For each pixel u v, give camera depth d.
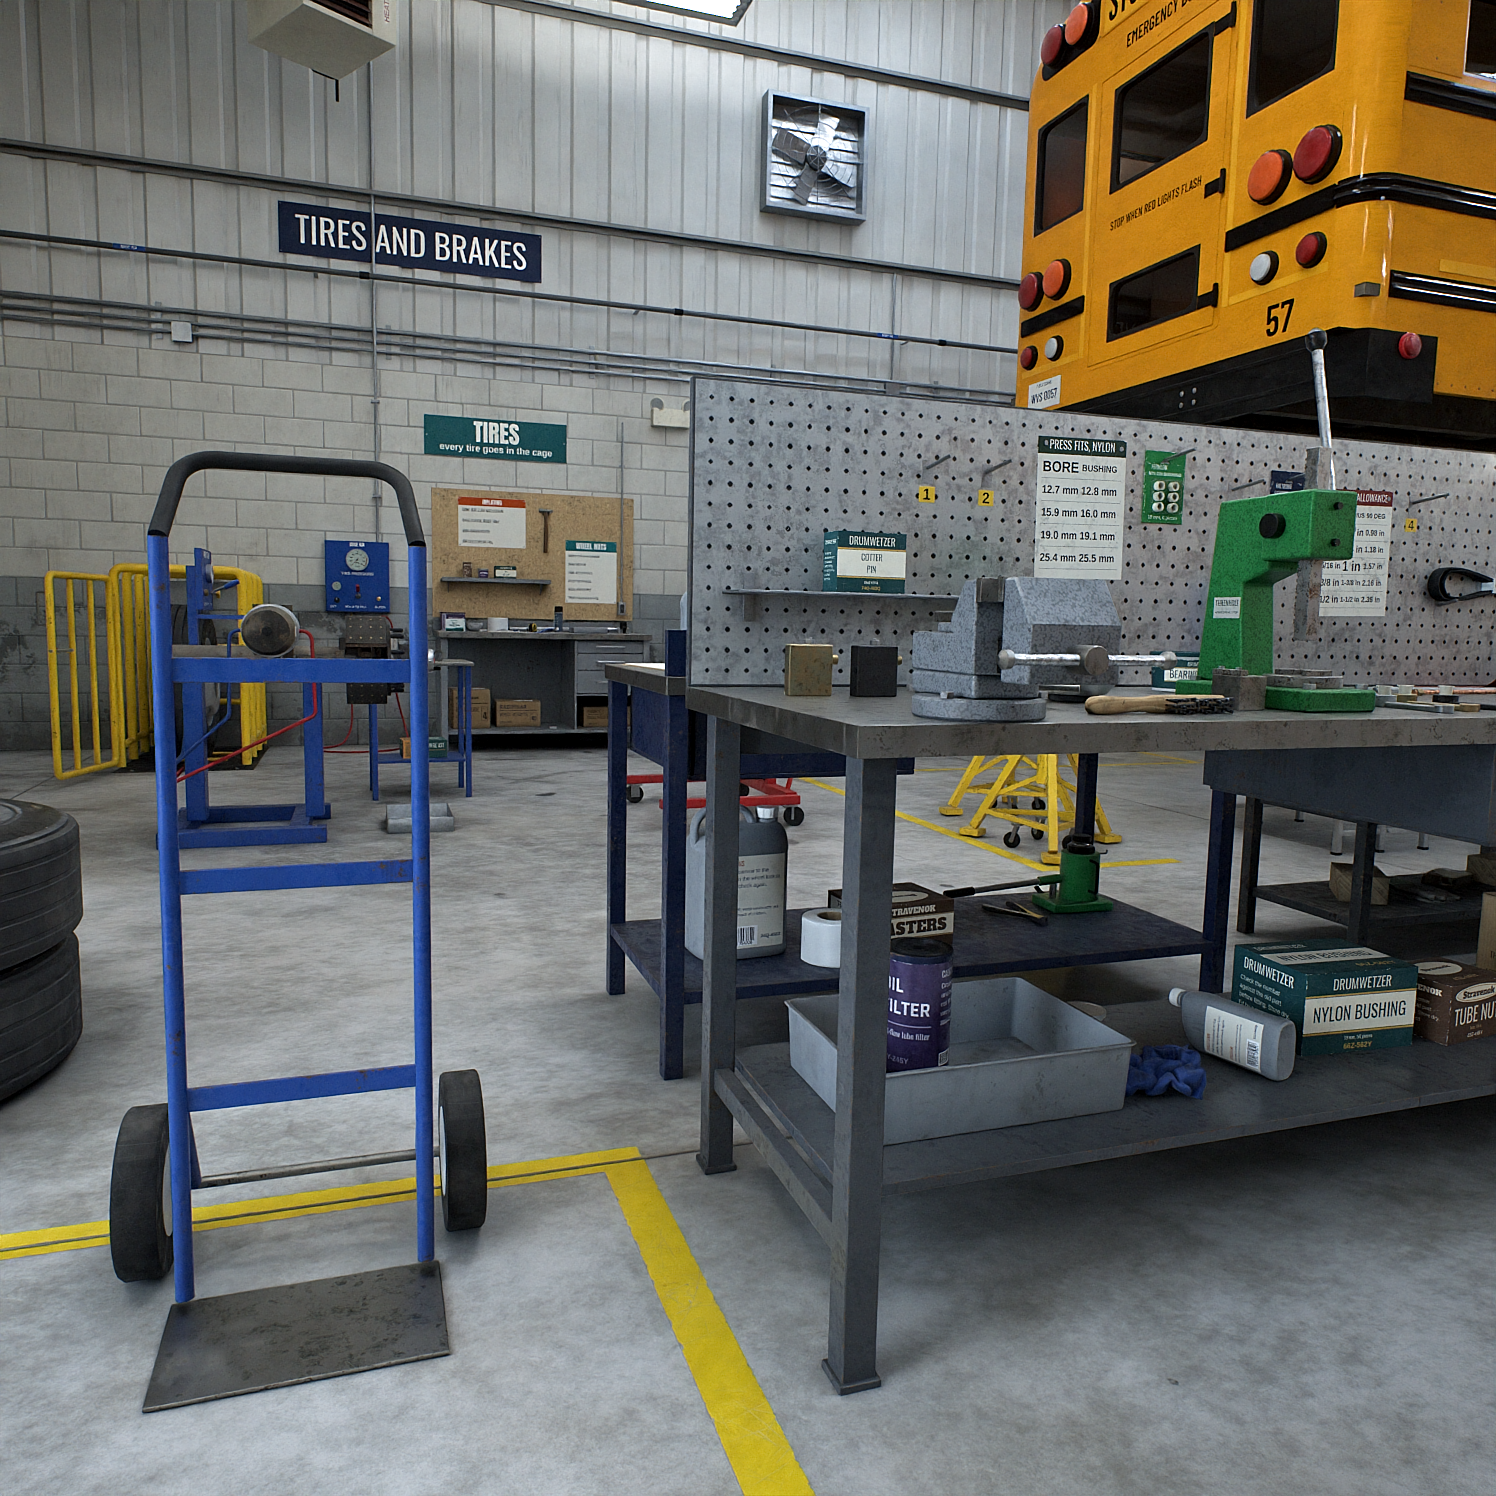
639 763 7.773
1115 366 5.500
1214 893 2.897
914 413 2.078
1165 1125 1.781
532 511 8.744
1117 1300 1.675
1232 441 2.323
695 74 8.804
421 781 1.629
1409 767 1.840
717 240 8.934
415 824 1.635
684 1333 1.576
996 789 5.235
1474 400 5.437
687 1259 1.759
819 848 4.979
